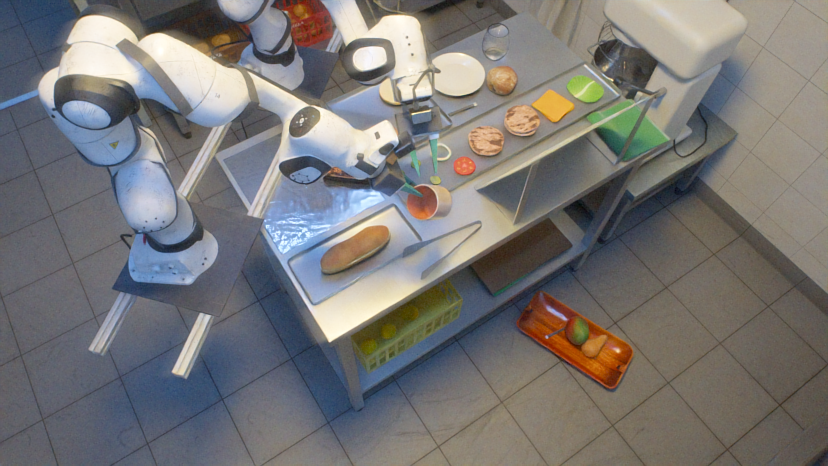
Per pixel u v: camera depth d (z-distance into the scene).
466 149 1.764
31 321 2.424
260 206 1.619
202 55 0.983
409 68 1.235
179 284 1.489
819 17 1.937
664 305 2.491
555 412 2.258
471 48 1.988
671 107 2.036
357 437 2.203
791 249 2.467
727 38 1.819
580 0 2.734
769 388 2.315
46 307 2.456
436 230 1.621
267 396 2.278
